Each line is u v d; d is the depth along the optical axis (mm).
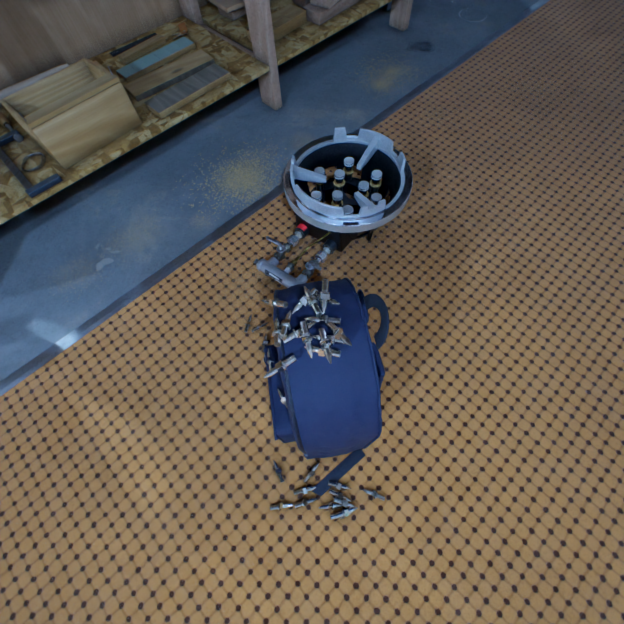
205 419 834
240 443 807
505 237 1047
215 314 961
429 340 906
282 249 973
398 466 774
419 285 982
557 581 674
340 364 467
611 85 1360
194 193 1179
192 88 1138
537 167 1174
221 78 1165
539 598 663
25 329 966
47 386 884
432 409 827
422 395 843
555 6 1641
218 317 957
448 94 1367
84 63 1040
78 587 694
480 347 893
